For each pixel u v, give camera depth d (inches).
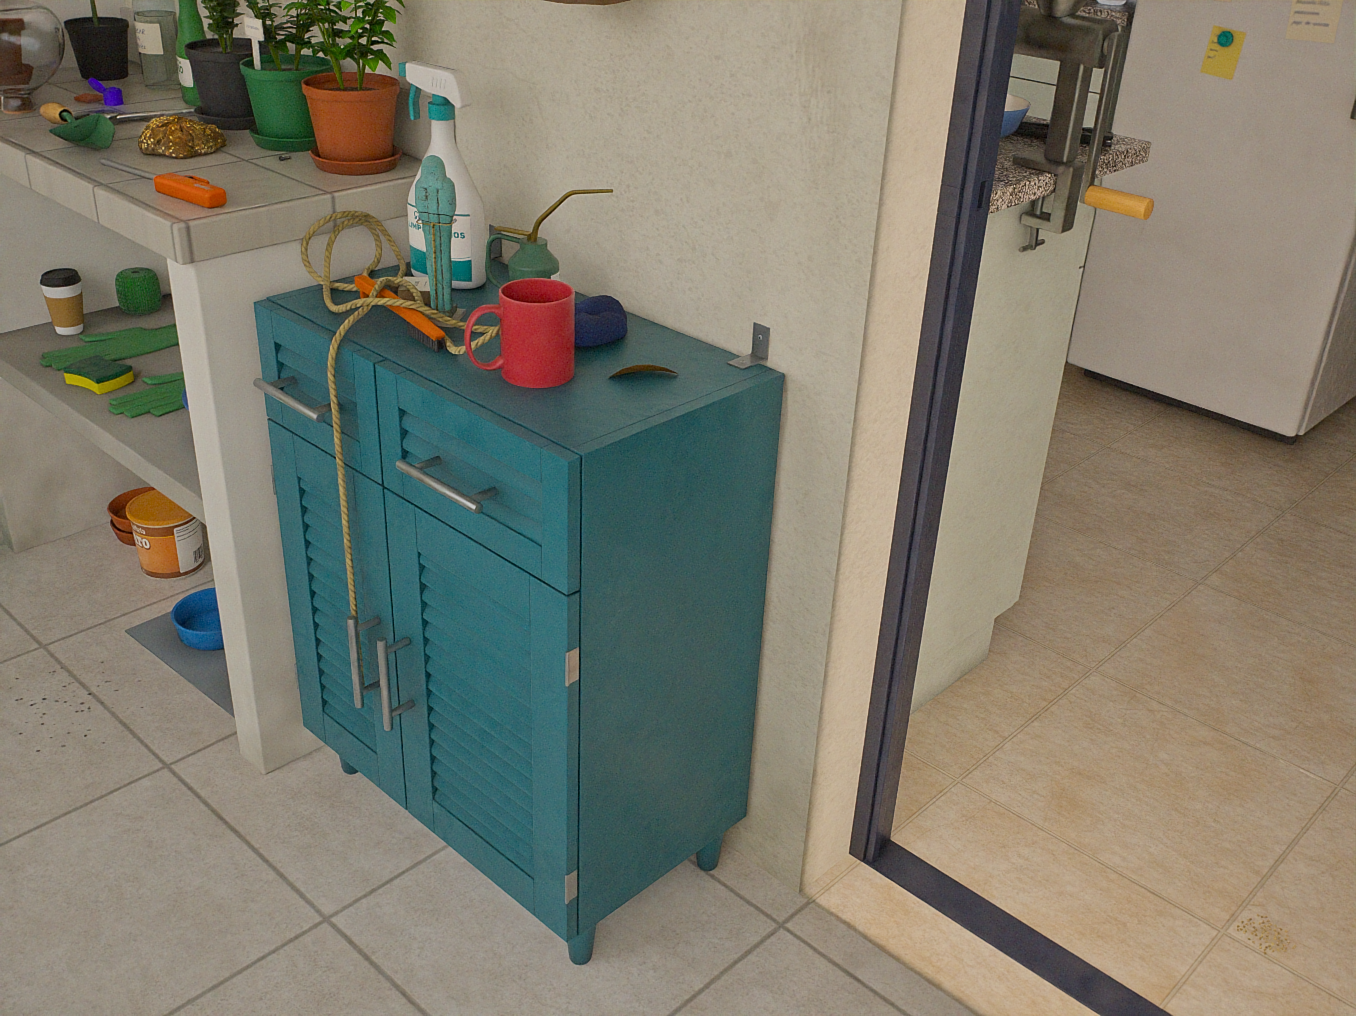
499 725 62.13
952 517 79.57
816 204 56.12
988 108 54.61
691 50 58.13
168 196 65.69
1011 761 82.84
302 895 70.57
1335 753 84.95
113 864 71.92
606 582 55.76
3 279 90.96
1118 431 126.37
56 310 90.89
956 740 84.43
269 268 66.57
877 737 70.39
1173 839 77.29
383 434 60.23
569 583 54.10
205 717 83.17
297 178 69.45
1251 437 126.50
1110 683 90.56
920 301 59.06
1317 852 76.87
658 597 58.87
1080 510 112.16
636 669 59.65
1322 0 107.24
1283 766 83.58
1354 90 107.76
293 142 73.50
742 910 71.00
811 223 56.63
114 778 77.90
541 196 68.22
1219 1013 66.37
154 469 76.02
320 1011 64.11
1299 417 119.81
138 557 99.19
